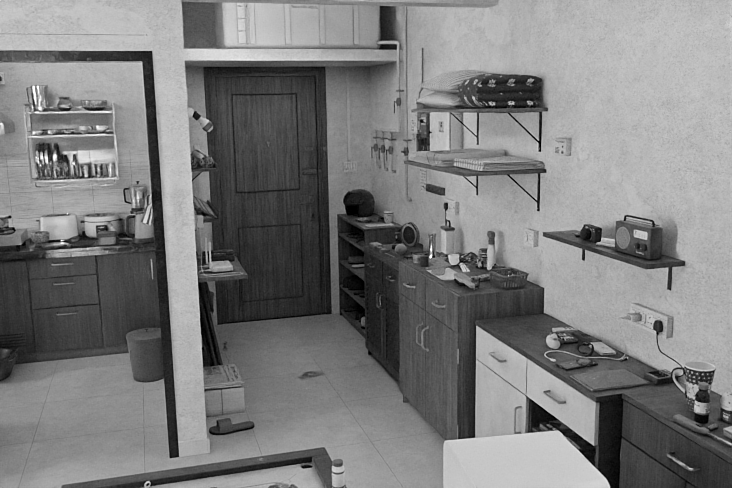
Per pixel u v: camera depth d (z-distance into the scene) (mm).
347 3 3994
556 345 3287
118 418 4574
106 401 4841
